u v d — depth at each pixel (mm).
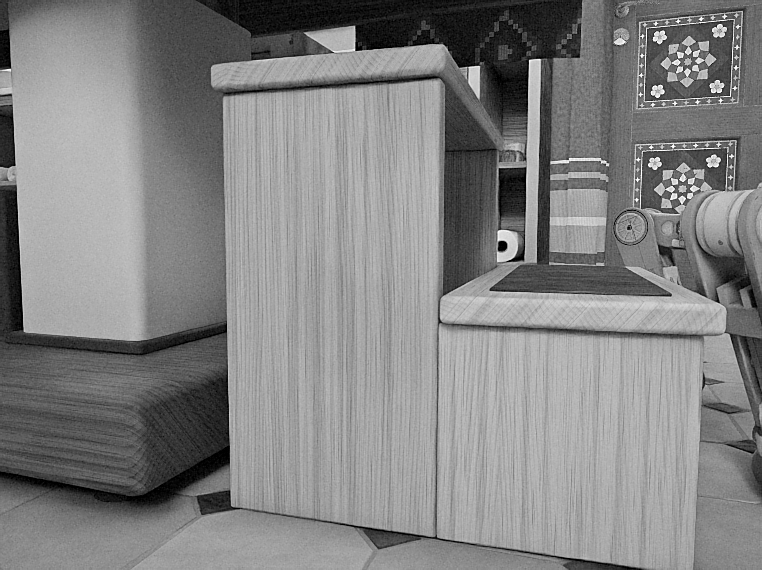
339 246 441
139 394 462
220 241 737
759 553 421
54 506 490
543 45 896
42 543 432
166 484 533
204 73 698
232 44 748
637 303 378
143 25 603
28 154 643
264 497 477
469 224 790
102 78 602
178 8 651
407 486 441
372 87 424
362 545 430
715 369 986
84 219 624
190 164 679
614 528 400
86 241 625
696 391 379
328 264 445
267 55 1502
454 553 420
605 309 382
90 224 622
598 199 1878
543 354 405
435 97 412
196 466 574
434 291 423
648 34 2177
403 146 421
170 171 647
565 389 402
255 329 467
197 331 684
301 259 451
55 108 626
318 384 455
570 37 889
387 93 422
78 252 630
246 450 478
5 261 693
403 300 430
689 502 385
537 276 558
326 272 446
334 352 449
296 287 454
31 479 545
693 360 378
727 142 2119
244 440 478
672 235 798
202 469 567
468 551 422
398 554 419
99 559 412
